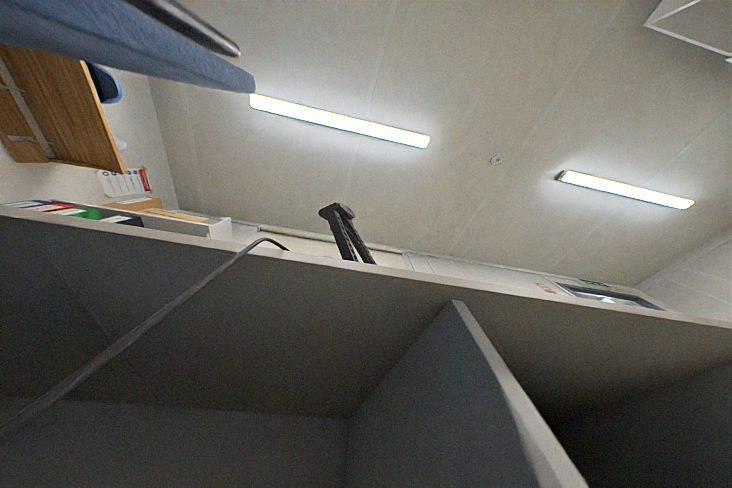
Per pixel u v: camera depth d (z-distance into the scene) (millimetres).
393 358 374
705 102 1349
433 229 1927
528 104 1358
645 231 1935
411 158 1558
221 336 332
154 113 1382
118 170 1036
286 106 1305
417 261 1830
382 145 1505
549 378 422
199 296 275
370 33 1165
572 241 2004
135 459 439
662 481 413
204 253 232
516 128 1439
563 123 1421
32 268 246
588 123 1421
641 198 1671
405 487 255
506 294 271
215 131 1454
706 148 1512
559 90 1312
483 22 1138
